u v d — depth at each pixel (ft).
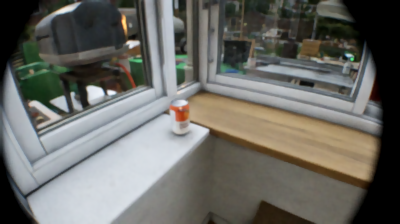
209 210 3.768
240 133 1.874
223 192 3.220
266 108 2.398
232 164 2.765
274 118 2.149
